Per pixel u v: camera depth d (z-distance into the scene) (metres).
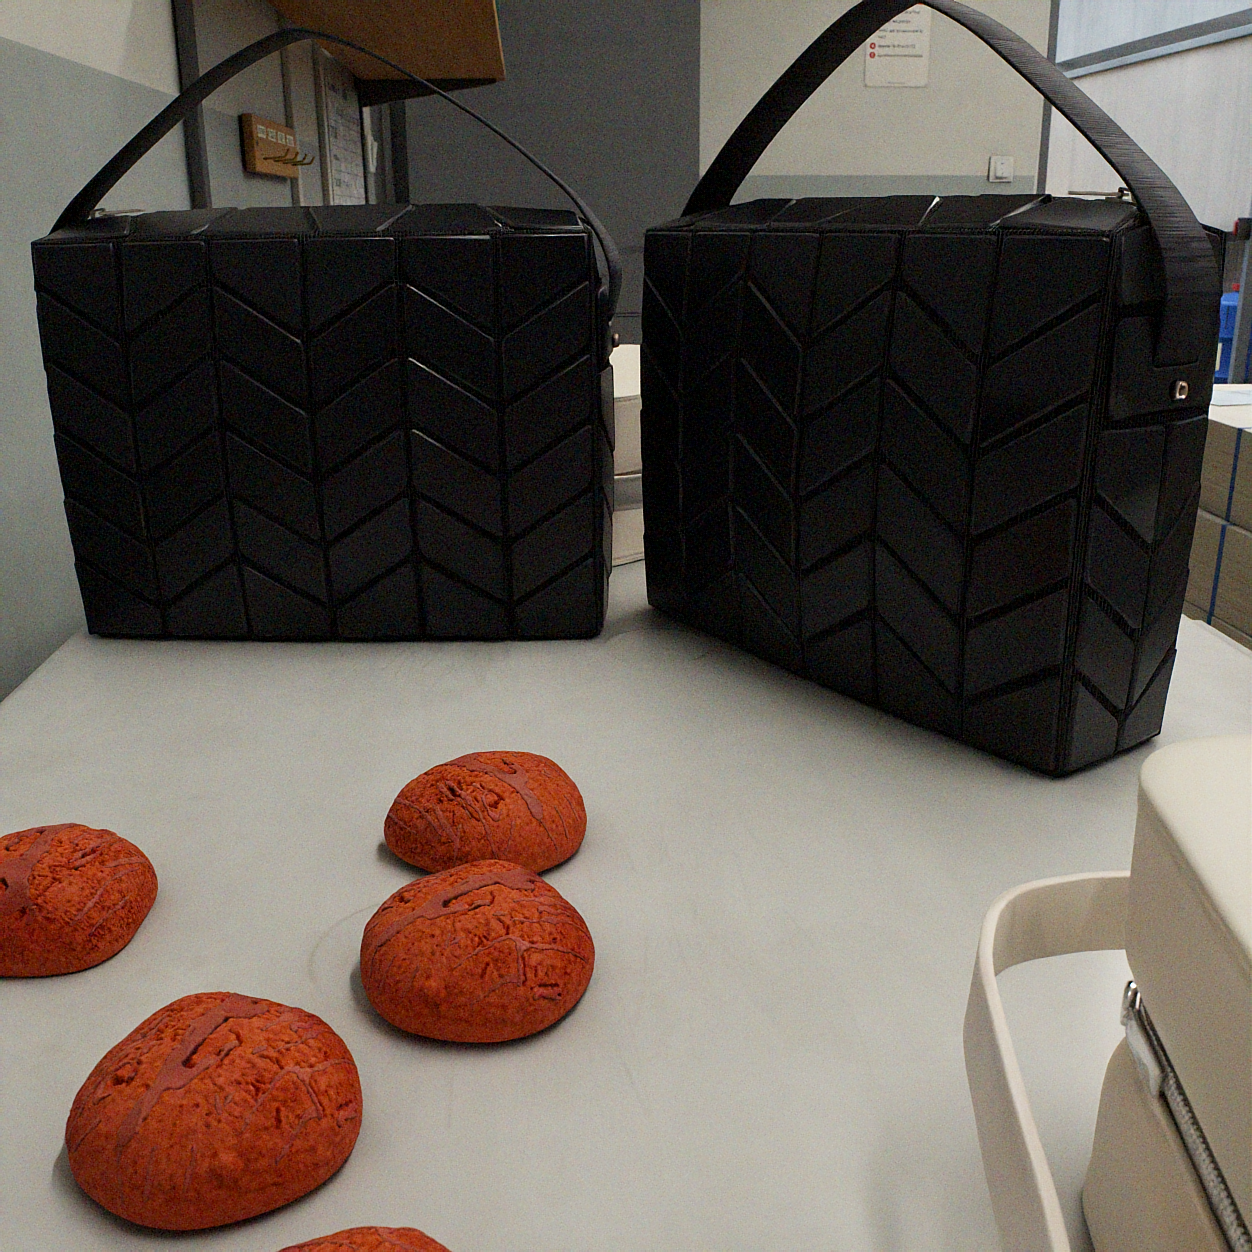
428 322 0.569
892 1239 0.257
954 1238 0.256
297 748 0.503
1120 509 0.433
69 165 0.940
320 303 0.568
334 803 0.455
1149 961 0.223
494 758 0.424
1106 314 0.408
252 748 0.504
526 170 3.684
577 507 0.601
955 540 0.470
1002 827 0.431
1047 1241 0.178
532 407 0.582
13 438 0.826
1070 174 8.425
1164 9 7.450
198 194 1.280
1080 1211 0.262
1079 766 0.467
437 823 0.398
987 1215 0.262
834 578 0.527
